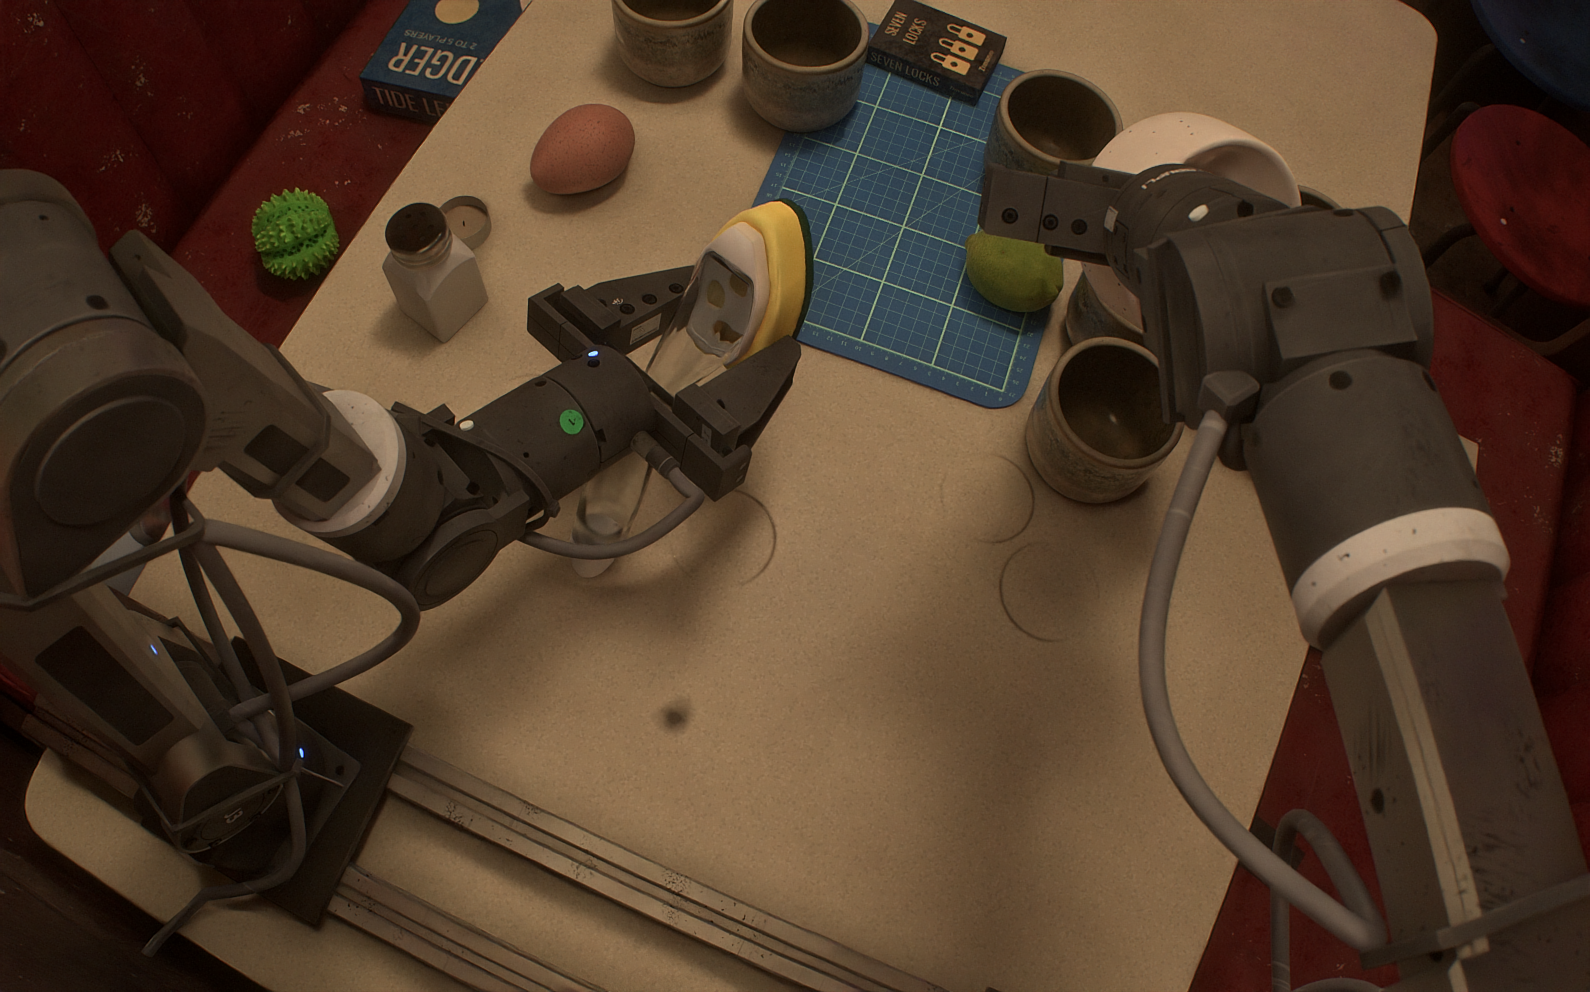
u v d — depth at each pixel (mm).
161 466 285
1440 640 234
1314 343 269
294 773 506
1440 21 1637
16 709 1021
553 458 533
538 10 838
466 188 789
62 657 350
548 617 703
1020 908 655
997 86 813
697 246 774
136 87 977
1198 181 355
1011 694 690
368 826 668
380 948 649
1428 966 216
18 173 271
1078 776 676
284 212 1037
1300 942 932
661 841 667
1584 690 921
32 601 285
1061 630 700
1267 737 681
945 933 651
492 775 677
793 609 704
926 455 732
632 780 676
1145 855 662
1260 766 676
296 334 758
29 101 853
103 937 597
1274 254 278
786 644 698
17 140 867
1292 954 929
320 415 375
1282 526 269
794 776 677
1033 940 650
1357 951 928
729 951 620
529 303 597
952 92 803
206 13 1024
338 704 651
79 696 376
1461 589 241
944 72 791
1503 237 1141
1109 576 710
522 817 640
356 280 769
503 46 827
